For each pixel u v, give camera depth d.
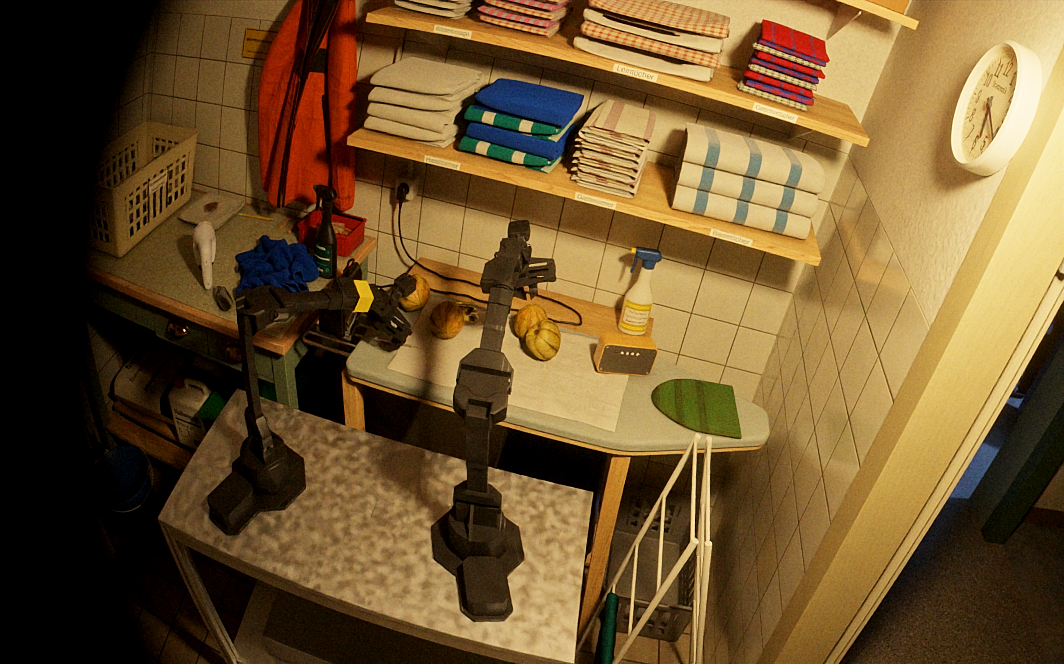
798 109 1.534
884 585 1.391
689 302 2.079
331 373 1.895
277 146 1.430
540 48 1.320
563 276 1.975
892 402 1.203
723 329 2.143
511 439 2.076
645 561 2.364
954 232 1.127
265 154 1.466
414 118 1.378
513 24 1.340
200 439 1.517
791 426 1.769
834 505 1.344
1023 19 1.043
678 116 1.781
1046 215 0.951
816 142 1.873
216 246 1.394
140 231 1.198
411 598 1.113
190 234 1.365
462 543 1.213
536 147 1.476
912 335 1.191
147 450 1.390
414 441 1.957
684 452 1.671
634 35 1.378
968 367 1.072
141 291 1.101
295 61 1.363
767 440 1.970
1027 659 2.602
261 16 1.331
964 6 1.313
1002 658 2.568
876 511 1.211
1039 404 3.051
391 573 1.132
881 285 1.395
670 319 2.100
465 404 1.027
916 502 1.212
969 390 1.096
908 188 1.380
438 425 2.071
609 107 1.619
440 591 1.161
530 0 1.331
